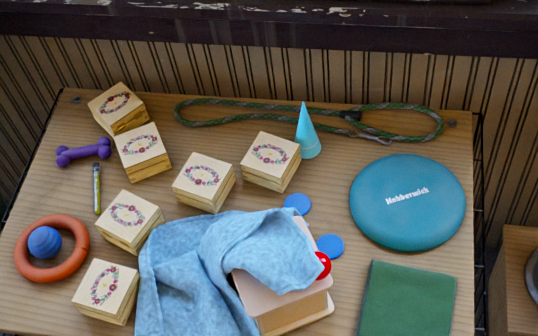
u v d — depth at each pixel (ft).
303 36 4.365
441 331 3.645
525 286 5.025
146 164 4.349
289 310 3.617
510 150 5.088
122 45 4.798
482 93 4.627
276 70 4.762
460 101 4.726
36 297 4.028
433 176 4.161
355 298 3.834
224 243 3.634
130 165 4.303
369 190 4.147
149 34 4.573
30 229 4.208
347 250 4.011
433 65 4.490
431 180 4.145
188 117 4.716
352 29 4.250
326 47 4.414
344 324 3.753
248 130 4.599
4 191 6.875
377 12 3.940
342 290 3.869
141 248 4.061
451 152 4.340
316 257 3.410
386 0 3.945
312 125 4.275
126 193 4.182
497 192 5.554
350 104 4.646
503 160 5.195
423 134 4.442
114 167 4.527
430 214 4.010
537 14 3.789
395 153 4.377
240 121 4.651
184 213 4.267
